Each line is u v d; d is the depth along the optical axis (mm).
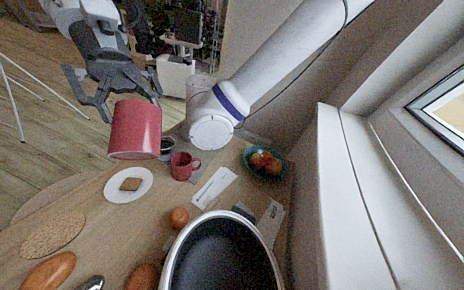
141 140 255
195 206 540
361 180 377
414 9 597
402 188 379
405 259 267
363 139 520
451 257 286
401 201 350
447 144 386
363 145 493
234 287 366
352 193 342
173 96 2535
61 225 456
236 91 459
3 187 1237
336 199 323
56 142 1572
